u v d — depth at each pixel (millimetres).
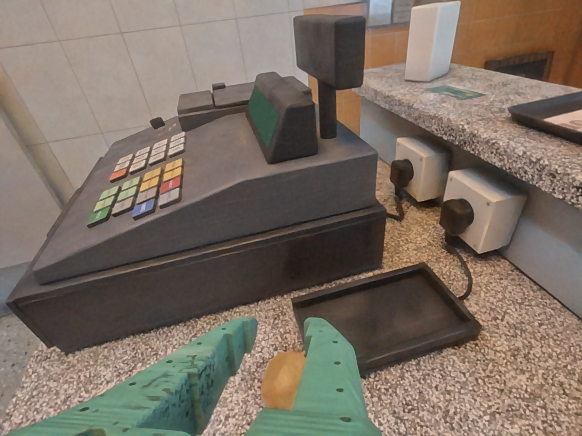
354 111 1798
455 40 1724
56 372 359
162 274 348
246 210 342
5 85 1330
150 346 376
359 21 269
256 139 411
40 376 357
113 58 1375
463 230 421
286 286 409
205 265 356
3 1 1192
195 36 1408
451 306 360
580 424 270
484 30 1736
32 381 353
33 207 1428
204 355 81
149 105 1511
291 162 342
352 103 1769
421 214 538
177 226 331
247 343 103
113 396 65
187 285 365
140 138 577
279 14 1445
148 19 1333
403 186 535
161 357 362
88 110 1457
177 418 68
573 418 274
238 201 334
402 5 1536
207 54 1458
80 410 61
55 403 330
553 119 366
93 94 1428
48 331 350
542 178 305
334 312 373
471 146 385
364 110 758
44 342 360
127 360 363
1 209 1392
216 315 404
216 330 95
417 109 473
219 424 298
